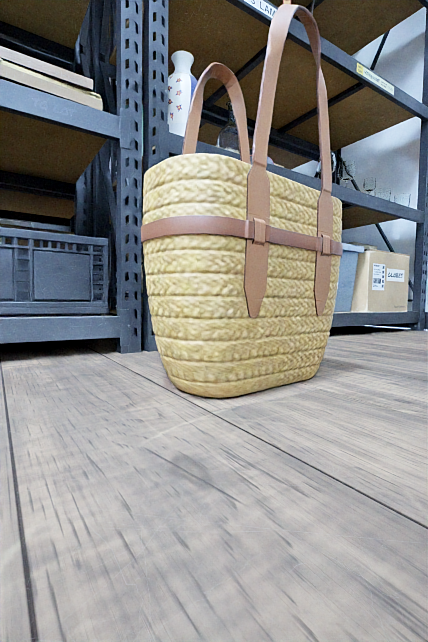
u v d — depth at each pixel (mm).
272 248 506
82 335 850
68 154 1074
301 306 568
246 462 310
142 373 673
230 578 181
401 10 1749
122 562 191
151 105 914
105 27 1327
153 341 955
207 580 179
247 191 463
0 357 833
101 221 1440
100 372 677
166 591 172
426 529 222
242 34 1238
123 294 900
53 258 842
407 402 505
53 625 154
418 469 302
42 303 832
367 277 1588
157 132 928
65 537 210
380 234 2052
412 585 178
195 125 624
